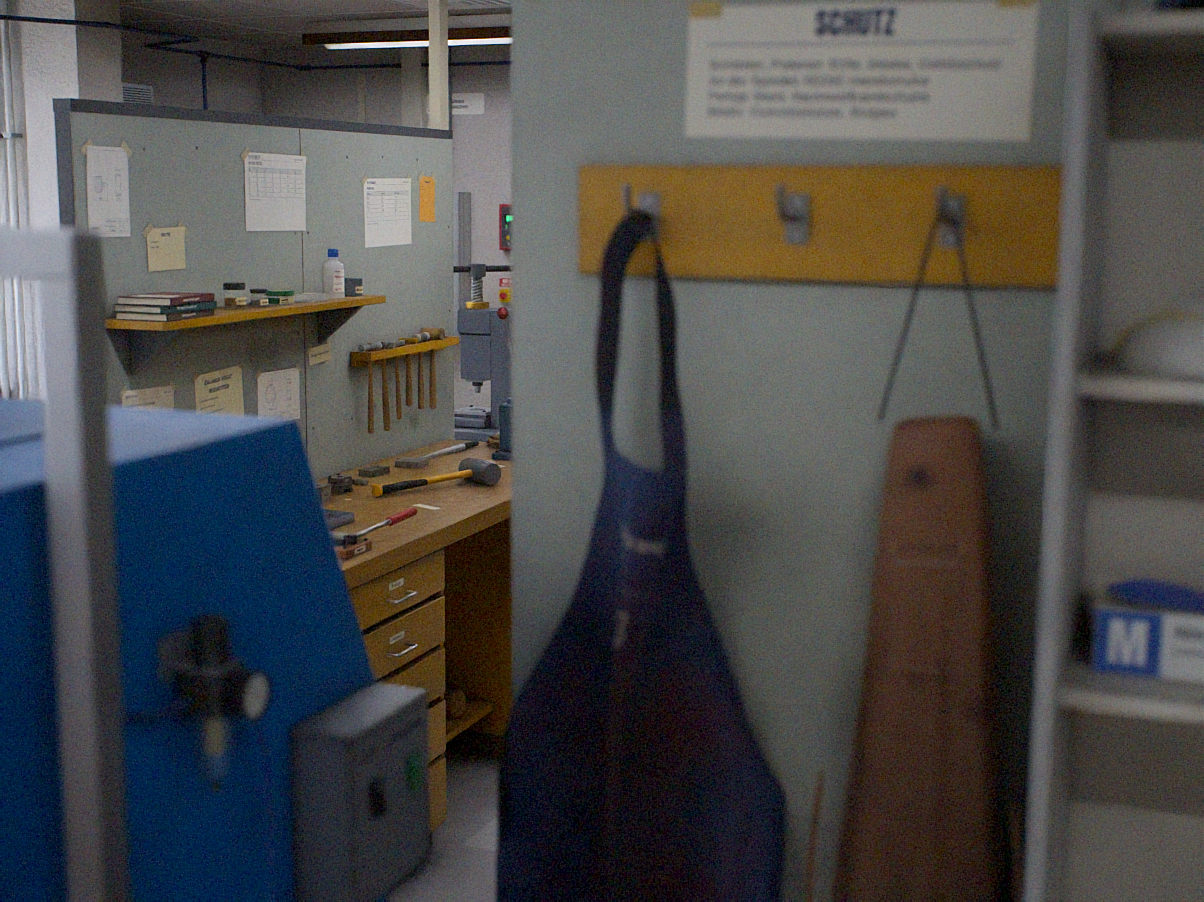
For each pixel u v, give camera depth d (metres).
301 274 4.439
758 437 1.689
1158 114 1.484
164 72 7.801
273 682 1.568
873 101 1.588
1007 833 1.651
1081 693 1.372
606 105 1.697
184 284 3.938
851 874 1.625
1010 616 1.615
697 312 1.694
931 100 1.567
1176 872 1.583
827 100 1.606
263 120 4.212
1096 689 1.379
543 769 1.827
